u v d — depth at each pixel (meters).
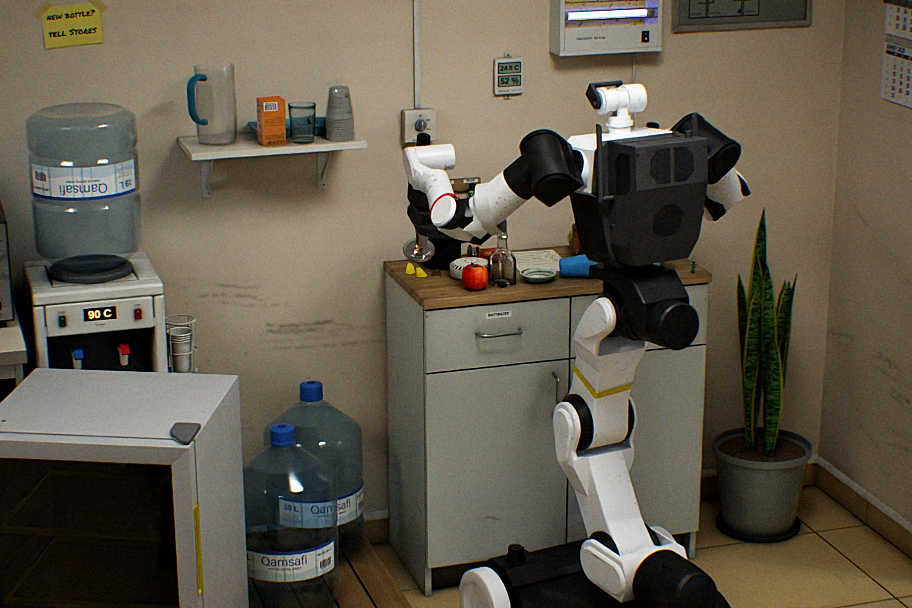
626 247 4.070
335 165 4.848
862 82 5.095
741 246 5.277
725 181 4.366
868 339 5.200
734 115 5.149
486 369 4.706
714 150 4.203
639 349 4.362
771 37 5.112
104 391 3.967
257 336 4.923
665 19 5.002
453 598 4.859
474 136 4.939
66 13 4.526
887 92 4.956
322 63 4.757
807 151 5.251
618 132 4.176
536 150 4.061
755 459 5.155
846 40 5.158
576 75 4.974
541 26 4.903
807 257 5.353
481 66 4.887
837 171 5.283
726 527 5.256
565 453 4.444
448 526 4.807
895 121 4.944
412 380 4.789
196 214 4.775
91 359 4.518
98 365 4.527
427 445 4.720
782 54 5.137
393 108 4.849
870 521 5.265
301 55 4.734
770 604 4.804
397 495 5.061
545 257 4.974
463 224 4.171
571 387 4.470
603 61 4.985
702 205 4.110
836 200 5.305
